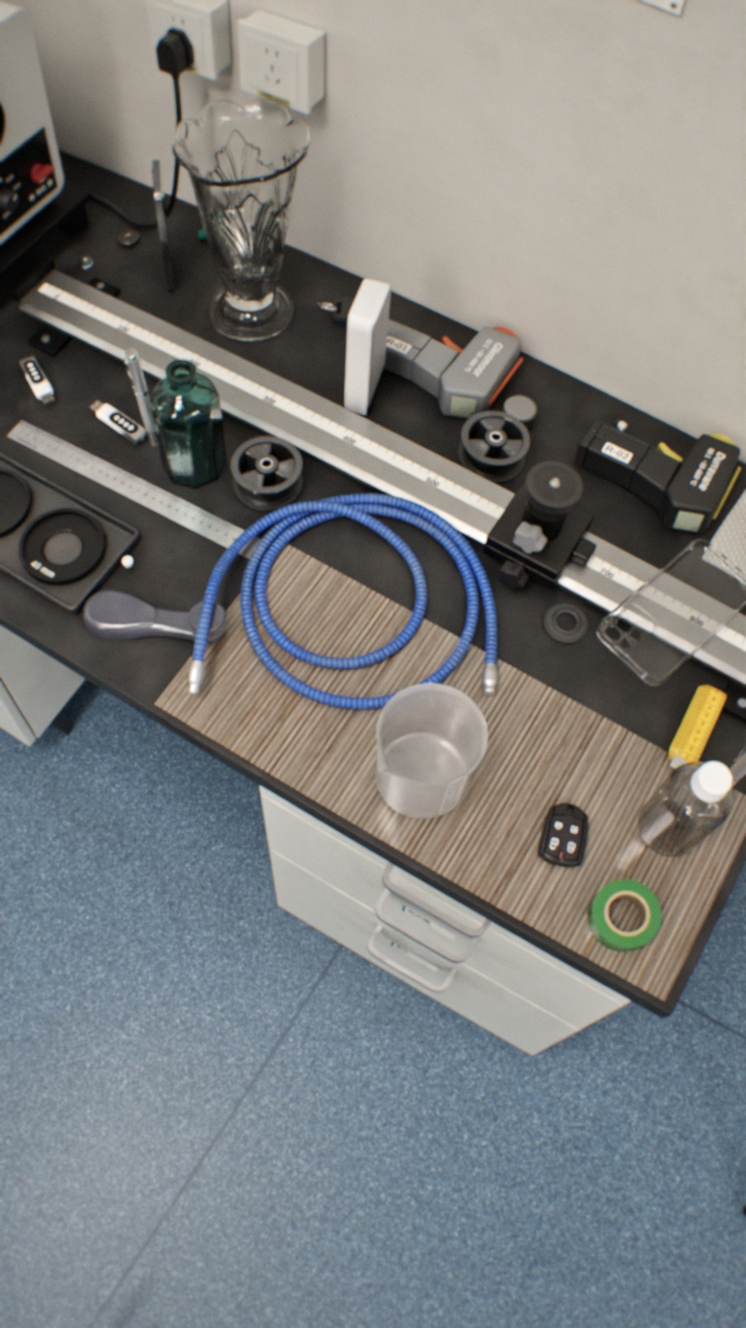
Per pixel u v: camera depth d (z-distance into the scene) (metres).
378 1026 1.655
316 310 1.253
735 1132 1.597
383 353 1.156
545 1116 1.602
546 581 1.072
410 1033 1.653
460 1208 1.534
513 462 1.121
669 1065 1.644
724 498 1.126
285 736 1.009
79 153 1.366
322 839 1.186
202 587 1.077
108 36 1.160
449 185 1.096
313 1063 1.624
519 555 1.061
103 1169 1.532
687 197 0.953
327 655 1.049
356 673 1.042
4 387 1.182
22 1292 1.440
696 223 0.971
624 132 0.932
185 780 1.823
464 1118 1.596
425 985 1.348
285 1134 1.573
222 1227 1.505
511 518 1.077
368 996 1.676
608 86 0.901
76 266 1.273
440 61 0.972
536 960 1.122
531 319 1.194
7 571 1.060
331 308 1.232
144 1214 1.506
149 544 1.097
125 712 1.873
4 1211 1.493
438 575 1.096
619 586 1.066
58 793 1.800
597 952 0.931
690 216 0.968
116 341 1.180
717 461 1.123
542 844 0.960
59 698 1.745
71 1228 1.489
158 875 1.747
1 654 1.503
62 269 1.270
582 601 1.091
